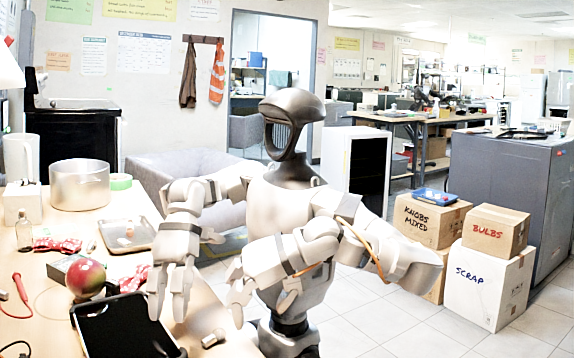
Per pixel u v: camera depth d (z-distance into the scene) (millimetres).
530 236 2230
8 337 446
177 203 601
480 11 7926
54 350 451
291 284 539
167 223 587
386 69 13438
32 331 478
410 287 570
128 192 1248
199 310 638
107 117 2402
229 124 5156
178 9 4368
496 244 1871
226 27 4758
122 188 1263
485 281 1854
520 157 2334
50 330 494
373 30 12473
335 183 3345
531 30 10134
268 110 763
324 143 3544
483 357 1586
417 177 5135
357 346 1701
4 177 1687
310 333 781
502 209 2077
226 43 4766
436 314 1984
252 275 491
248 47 7748
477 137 2600
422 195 2385
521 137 2418
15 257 688
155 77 4227
